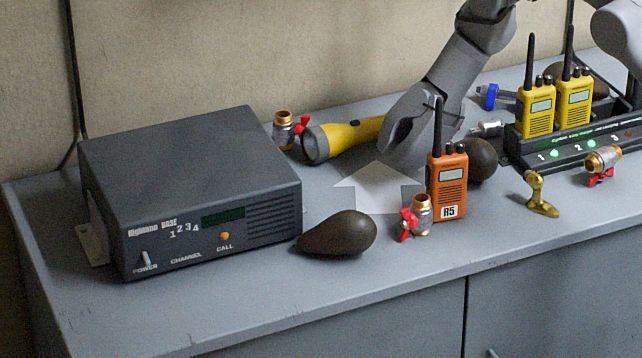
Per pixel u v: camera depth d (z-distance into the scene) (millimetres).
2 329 2238
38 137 2090
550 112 2187
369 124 2209
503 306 2109
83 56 2056
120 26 2060
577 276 2155
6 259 2174
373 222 1973
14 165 2095
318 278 1954
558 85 2191
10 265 2183
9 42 1989
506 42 2062
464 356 2126
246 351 1906
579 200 2141
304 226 2049
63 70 2052
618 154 2164
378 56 2314
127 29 2068
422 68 2372
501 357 2168
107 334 1837
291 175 1973
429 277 1979
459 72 2049
